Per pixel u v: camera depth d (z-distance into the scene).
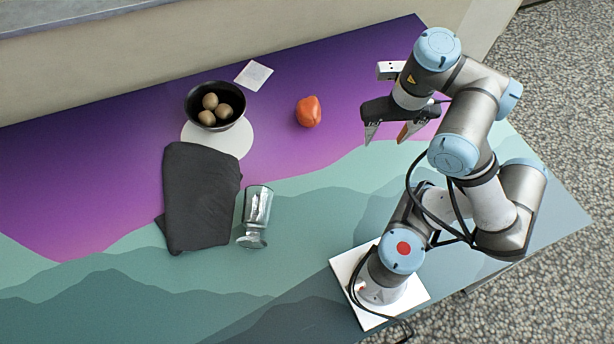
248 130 1.211
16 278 0.959
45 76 1.189
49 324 0.914
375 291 0.934
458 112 0.564
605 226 1.959
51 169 1.105
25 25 1.015
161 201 1.080
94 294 0.952
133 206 1.067
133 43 1.220
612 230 1.951
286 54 1.376
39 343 0.894
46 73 1.182
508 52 2.515
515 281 1.793
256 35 1.392
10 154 1.119
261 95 1.281
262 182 1.128
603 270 1.847
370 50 1.412
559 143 2.190
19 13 1.034
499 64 2.458
